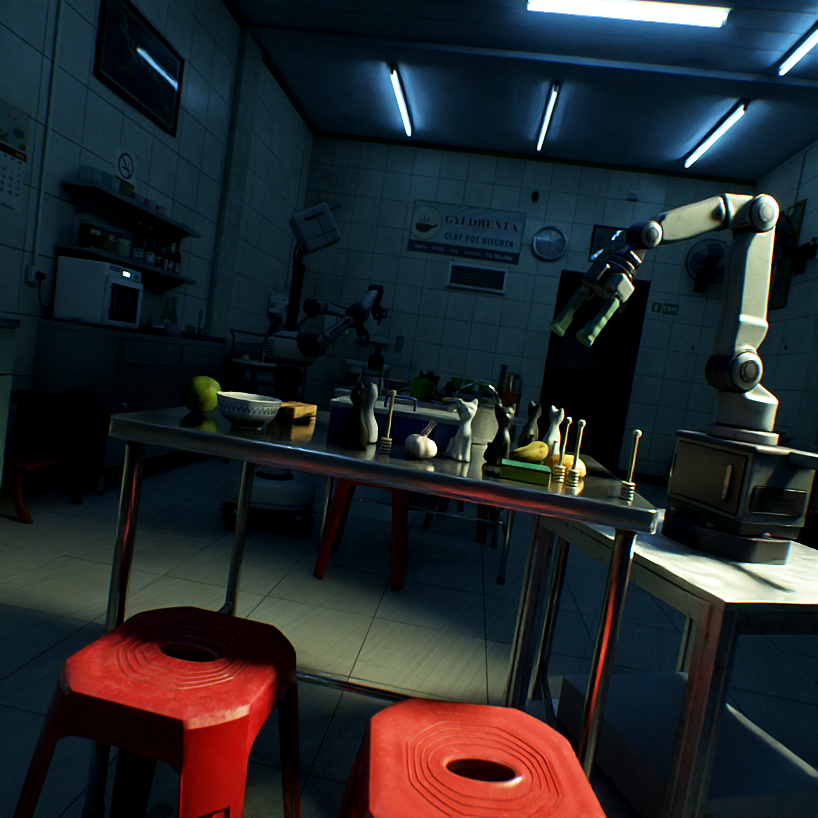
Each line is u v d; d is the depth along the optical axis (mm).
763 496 1048
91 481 3140
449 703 794
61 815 1040
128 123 3314
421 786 633
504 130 5654
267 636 900
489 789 644
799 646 2343
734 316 1090
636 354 6177
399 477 885
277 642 886
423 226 6344
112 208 3294
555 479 964
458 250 6317
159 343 3174
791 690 1950
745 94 4275
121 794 1021
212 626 907
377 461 894
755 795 1004
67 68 2807
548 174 6171
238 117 4493
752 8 3424
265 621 1871
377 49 4431
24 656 1490
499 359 6337
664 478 6108
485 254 6288
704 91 4320
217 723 698
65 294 2901
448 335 6383
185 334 3744
